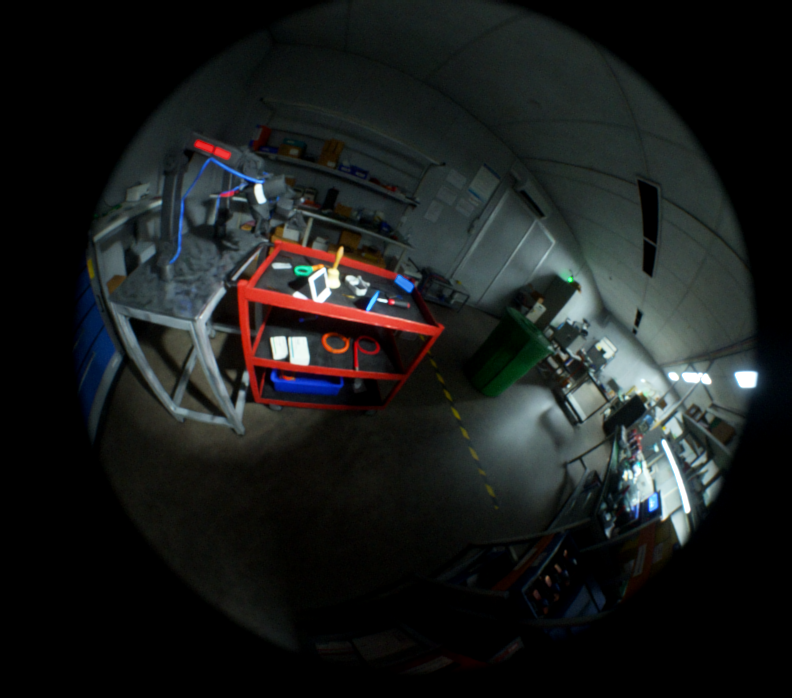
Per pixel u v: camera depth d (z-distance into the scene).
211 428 0.627
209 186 1.203
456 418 1.617
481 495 1.101
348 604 0.286
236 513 0.415
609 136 0.579
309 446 0.912
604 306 7.194
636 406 2.576
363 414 1.255
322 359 0.841
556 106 0.707
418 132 1.775
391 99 1.353
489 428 1.693
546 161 1.764
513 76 0.612
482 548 0.750
